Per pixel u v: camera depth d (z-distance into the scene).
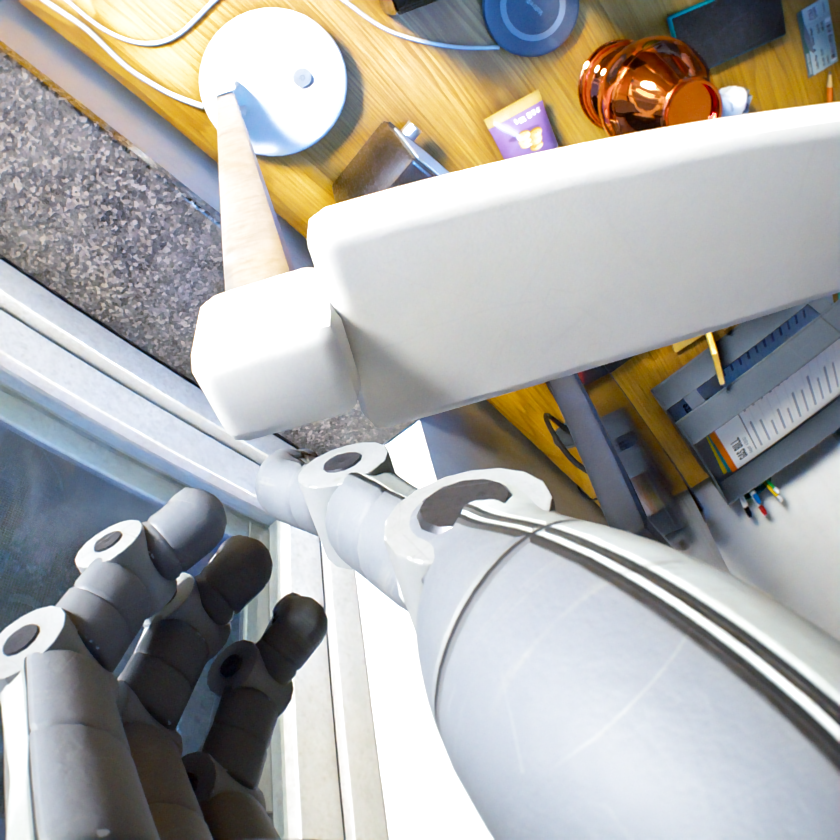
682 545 0.295
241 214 0.155
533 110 0.488
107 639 0.080
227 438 0.475
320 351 0.093
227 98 0.396
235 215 0.156
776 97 0.501
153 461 0.418
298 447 0.570
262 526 0.560
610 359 0.116
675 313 0.109
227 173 0.199
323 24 0.434
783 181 0.091
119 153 0.336
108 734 0.057
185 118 0.473
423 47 0.456
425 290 0.096
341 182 0.505
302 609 0.122
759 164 0.088
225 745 0.095
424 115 0.500
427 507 0.067
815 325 0.628
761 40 0.450
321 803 0.304
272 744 0.337
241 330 0.094
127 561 0.093
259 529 0.548
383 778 0.343
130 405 0.406
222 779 0.088
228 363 0.092
